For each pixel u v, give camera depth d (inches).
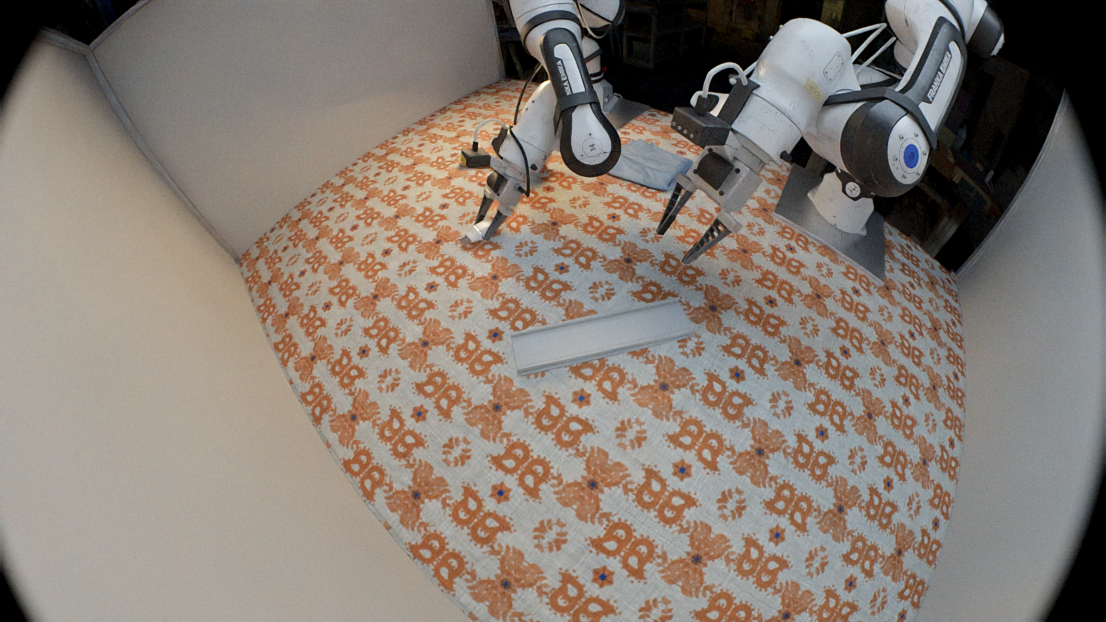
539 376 20.35
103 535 2.23
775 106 9.30
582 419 18.71
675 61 137.61
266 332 25.24
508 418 19.23
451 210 29.59
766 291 21.48
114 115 10.05
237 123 23.83
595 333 21.21
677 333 20.04
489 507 16.75
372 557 12.63
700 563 13.84
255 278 29.65
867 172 7.63
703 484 15.94
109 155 8.77
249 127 25.30
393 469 18.27
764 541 13.69
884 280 20.55
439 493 17.36
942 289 18.97
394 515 16.85
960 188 26.17
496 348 21.67
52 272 3.12
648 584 13.74
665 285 22.67
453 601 14.21
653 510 15.68
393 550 14.85
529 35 16.77
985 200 21.63
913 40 4.35
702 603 12.70
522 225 27.29
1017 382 7.31
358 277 26.77
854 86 7.84
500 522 16.29
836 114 8.20
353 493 17.05
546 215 27.61
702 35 142.14
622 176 28.89
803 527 13.51
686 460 16.75
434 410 19.96
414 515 16.80
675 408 18.31
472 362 21.35
